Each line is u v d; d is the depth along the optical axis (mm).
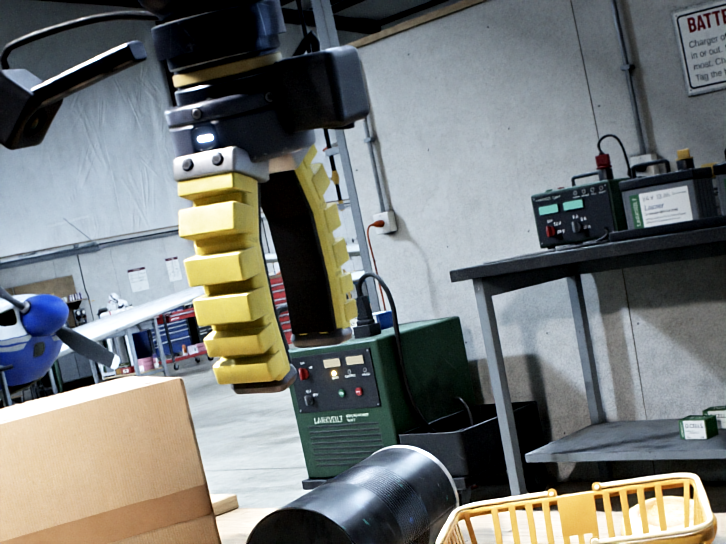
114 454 863
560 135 3892
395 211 4540
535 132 3959
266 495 5420
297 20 22288
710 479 3932
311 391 4253
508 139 4049
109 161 19448
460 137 4195
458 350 4269
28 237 18373
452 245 4397
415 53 4200
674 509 819
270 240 21888
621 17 3561
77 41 18792
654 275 3825
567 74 3784
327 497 816
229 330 381
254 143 356
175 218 20555
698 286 3720
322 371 4177
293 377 391
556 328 4187
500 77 3978
